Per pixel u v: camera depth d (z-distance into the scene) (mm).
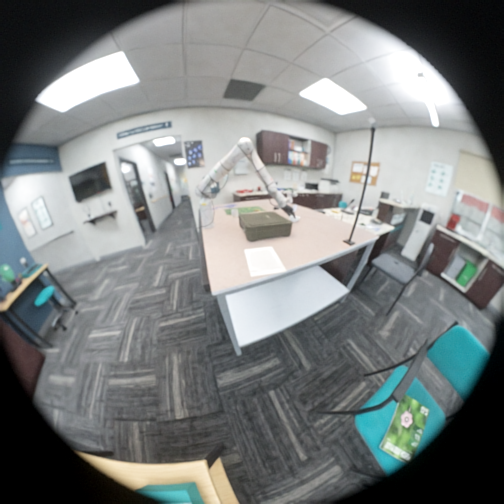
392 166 1779
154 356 825
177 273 1805
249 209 1448
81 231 1778
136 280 1665
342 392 559
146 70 544
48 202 1109
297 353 867
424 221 1405
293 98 1484
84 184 1411
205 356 876
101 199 1750
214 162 2311
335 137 2772
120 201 1952
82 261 2025
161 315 1190
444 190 950
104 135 1226
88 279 1636
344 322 1029
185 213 5333
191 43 390
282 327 868
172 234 3210
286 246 676
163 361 803
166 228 3717
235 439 400
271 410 548
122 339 896
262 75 977
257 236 728
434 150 850
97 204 1749
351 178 2848
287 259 573
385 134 1593
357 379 600
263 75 976
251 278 479
